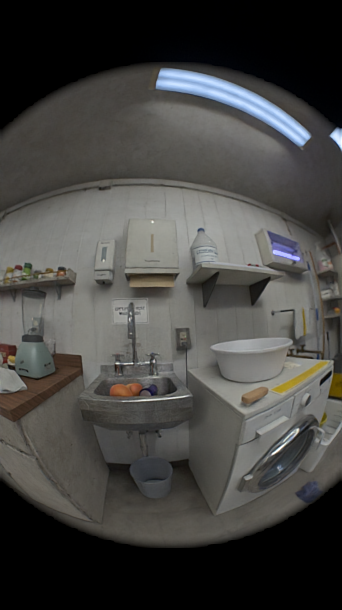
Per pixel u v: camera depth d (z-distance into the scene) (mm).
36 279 655
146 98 294
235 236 1048
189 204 1025
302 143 345
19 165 409
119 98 249
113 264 775
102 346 776
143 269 766
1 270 613
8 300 674
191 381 752
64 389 484
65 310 764
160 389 691
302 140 314
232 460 284
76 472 272
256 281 887
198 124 538
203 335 883
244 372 513
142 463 585
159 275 813
